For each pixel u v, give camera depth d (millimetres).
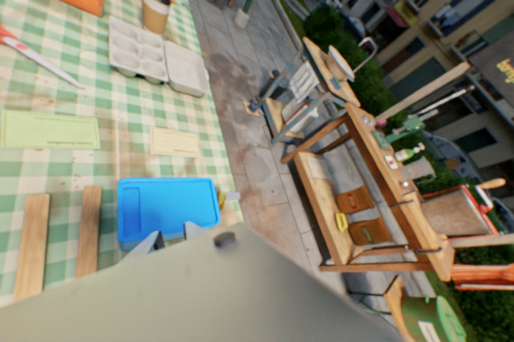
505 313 2284
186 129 410
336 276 1536
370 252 1465
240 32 2537
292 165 1868
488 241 1025
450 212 878
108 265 240
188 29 586
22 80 271
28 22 310
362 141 1167
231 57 2082
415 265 964
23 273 193
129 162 310
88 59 345
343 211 1539
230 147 1449
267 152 1711
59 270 214
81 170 266
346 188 2397
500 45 966
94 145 289
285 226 1434
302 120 1700
